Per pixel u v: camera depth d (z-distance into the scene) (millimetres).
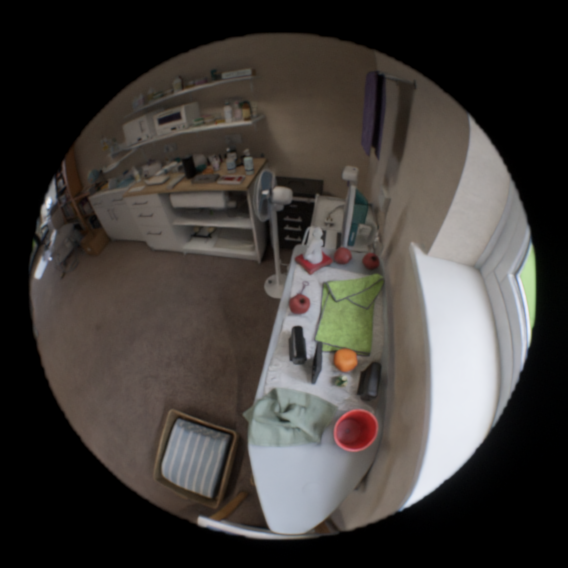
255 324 1707
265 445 494
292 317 735
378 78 600
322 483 420
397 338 714
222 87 1244
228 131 1597
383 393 566
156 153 1820
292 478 435
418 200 633
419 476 234
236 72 998
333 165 1702
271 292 1856
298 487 416
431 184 523
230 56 961
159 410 1285
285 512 360
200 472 923
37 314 1748
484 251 467
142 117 1202
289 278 834
